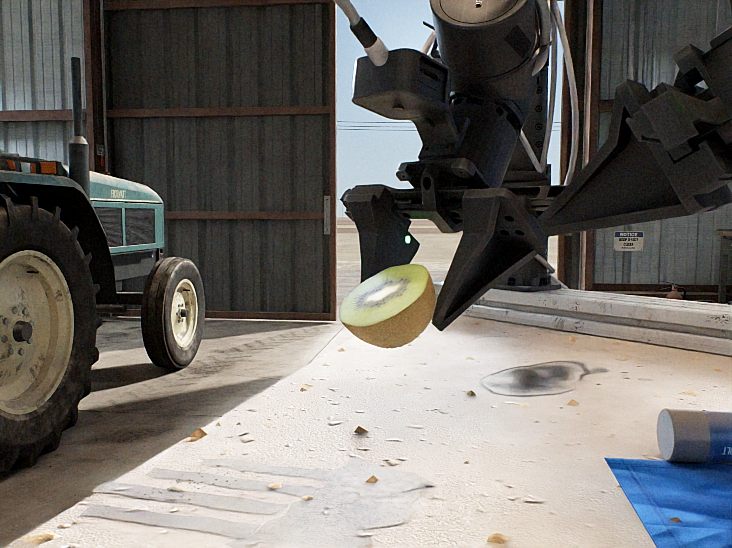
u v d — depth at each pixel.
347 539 0.280
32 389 2.829
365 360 0.628
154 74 6.477
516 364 0.613
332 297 6.397
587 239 5.772
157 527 0.291
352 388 0.526
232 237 6.547
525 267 0.847
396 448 0.391
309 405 0.479
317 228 6.412
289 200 6.419
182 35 6.411
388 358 0.637
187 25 6.401
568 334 0.769
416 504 0.315
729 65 0.262
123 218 4.386
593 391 0.519
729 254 5.424
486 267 0.417
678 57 0.270
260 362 4.705
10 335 2.665
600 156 0.302
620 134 0.291
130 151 6.576
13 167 3.269
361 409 0.469
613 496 0.324
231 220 6.528
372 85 0.389
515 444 0.398
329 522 0.295
